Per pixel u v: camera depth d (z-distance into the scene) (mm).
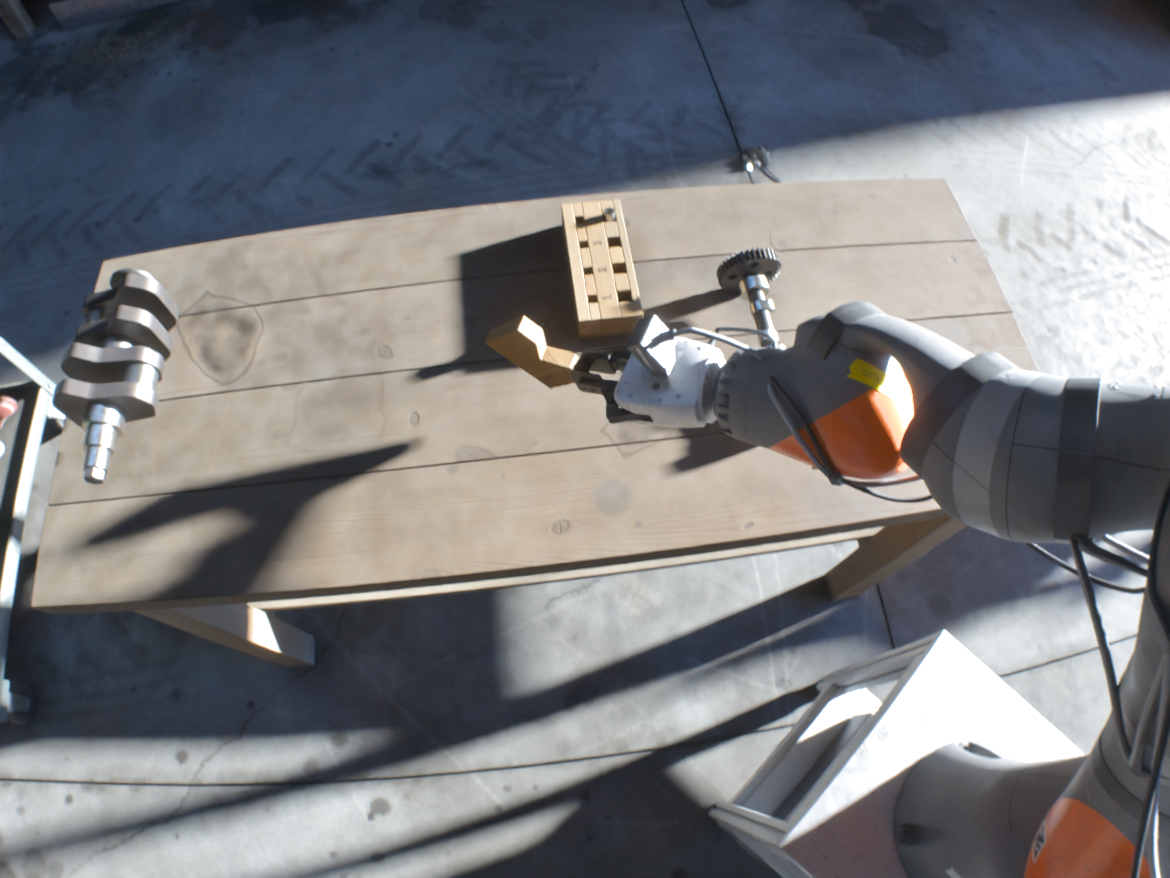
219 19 2698
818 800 883
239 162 2260
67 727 1424
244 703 1481
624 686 1522
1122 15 2951
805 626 1583
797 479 889
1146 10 3008
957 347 559
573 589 1621
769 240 1068
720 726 1482
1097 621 433
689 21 2640
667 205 1098
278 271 1034
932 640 1005
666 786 1424
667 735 1474
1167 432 400
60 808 1335
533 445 907
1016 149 2359
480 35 2578
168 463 887
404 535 850
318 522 855
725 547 874
